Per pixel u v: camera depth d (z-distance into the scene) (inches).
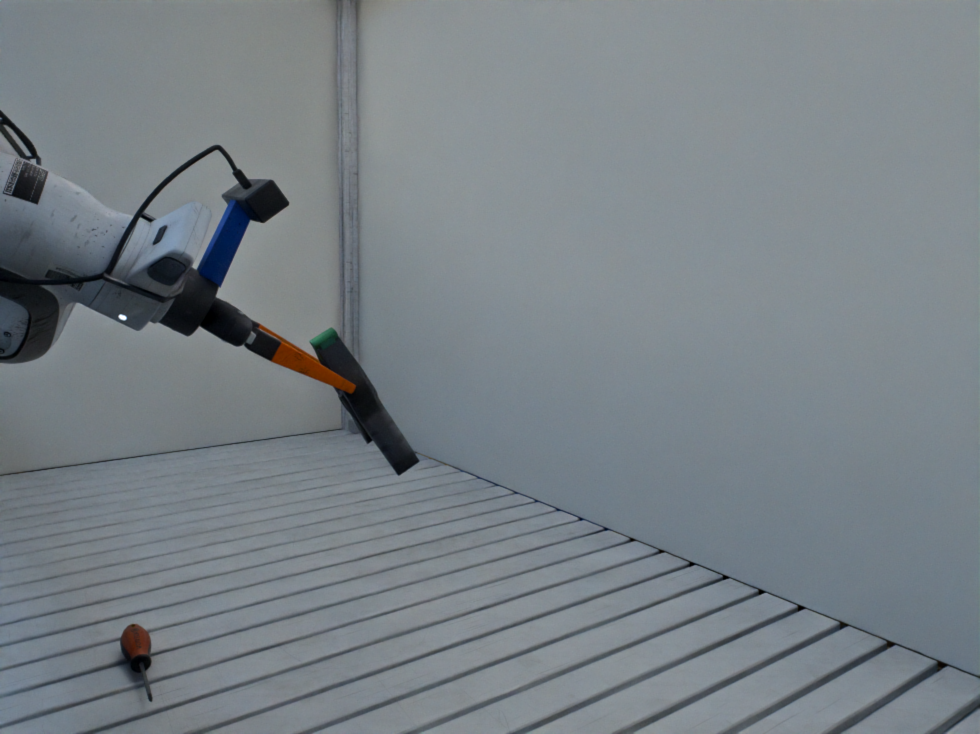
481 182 53.65
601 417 46.48
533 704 28.88
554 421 49.76
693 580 39.80
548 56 47.55
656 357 42.84
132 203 57.94
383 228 64.24
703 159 39.44
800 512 36.79
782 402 37.06
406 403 63.62
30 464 56.29
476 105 53.40
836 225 34.32
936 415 31.69
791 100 35.50
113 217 26.90
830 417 35.25
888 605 33.86
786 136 35.83
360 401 31.64
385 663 31.51
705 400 40.52
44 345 27.88
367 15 63.54
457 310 57.04
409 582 39.14
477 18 52.57
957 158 30.33
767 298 37.25
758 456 38.32
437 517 48.25
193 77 59.26
